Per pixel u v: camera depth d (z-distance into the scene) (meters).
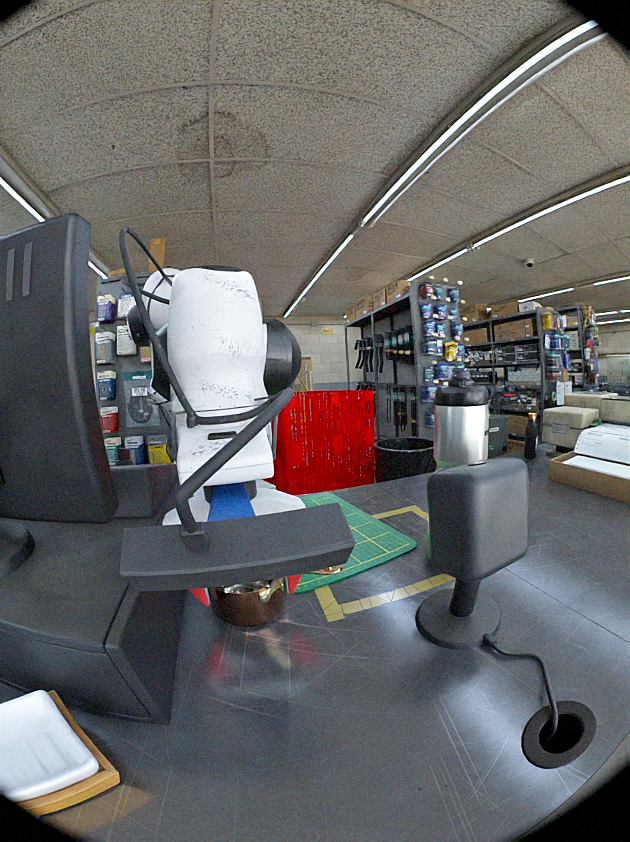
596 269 2.233
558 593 0.217
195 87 0.736
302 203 1.928
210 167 1.388
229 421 0.218
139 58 0.463
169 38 0.405
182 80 0.672
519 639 0.180
